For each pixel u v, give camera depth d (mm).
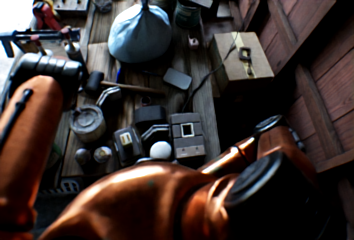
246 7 2409
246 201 283
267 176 290
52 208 1380
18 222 263
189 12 1286
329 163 1128
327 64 1287
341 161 1057
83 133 855
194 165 966
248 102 1650
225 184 386
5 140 308
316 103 1298
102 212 403
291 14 1628
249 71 1427
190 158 926
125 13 1132
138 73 1173
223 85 1494
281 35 1656
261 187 283
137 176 449
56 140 941
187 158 919
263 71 1477
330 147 1188
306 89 1380
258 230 279
